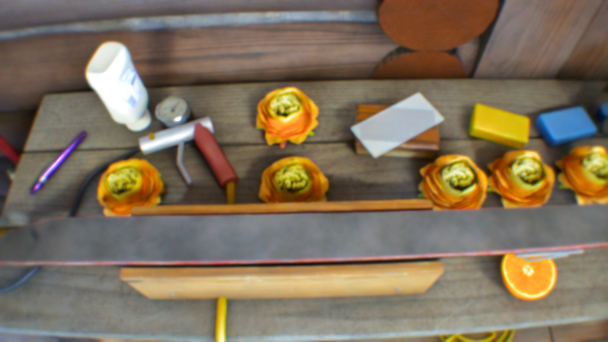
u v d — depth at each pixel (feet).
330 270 1.485
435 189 1.891
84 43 2.236
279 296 1.720
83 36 2.230
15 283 1.737
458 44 2.148
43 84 2.370
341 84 2.337
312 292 1.670
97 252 1.515
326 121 2.211
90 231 1.560
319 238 1.527
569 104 2.239
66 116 2.285
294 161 1.925
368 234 1.530
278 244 1.519
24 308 1.741
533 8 1.927
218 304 1.714
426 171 1.954
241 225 1.560
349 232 1.536
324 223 1.556
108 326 1.704
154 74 2.332
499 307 1.703
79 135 2.166
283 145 2.138
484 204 1.948
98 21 2.167
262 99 2.297
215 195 2.011
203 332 1.691
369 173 2.050
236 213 1.608
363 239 1.521
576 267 1.772
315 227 1.549
